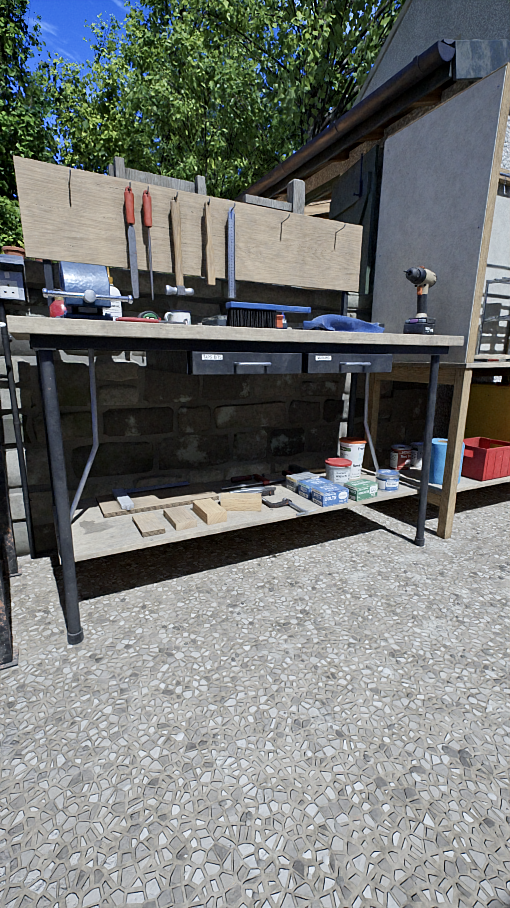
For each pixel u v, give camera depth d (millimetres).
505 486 2640
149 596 1399
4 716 942
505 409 2192
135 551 1716
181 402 1838
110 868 671
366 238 2646
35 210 1350
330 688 1022
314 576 1534
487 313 2489
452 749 872
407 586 1476
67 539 1109
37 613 1307
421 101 2246
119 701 980
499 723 936
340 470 1863
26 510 1602
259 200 2248
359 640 1193
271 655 1130
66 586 1135
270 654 1133
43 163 1336
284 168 3082
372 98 2287
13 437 1552
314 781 803
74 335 1005
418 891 648
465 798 779
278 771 820
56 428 1048
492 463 2005
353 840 710
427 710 965
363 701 985
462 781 809
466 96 1583
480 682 1050
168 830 721
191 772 817
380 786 796
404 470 2171
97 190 1417
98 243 1449
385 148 1933
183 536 1302
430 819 744
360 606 1352
